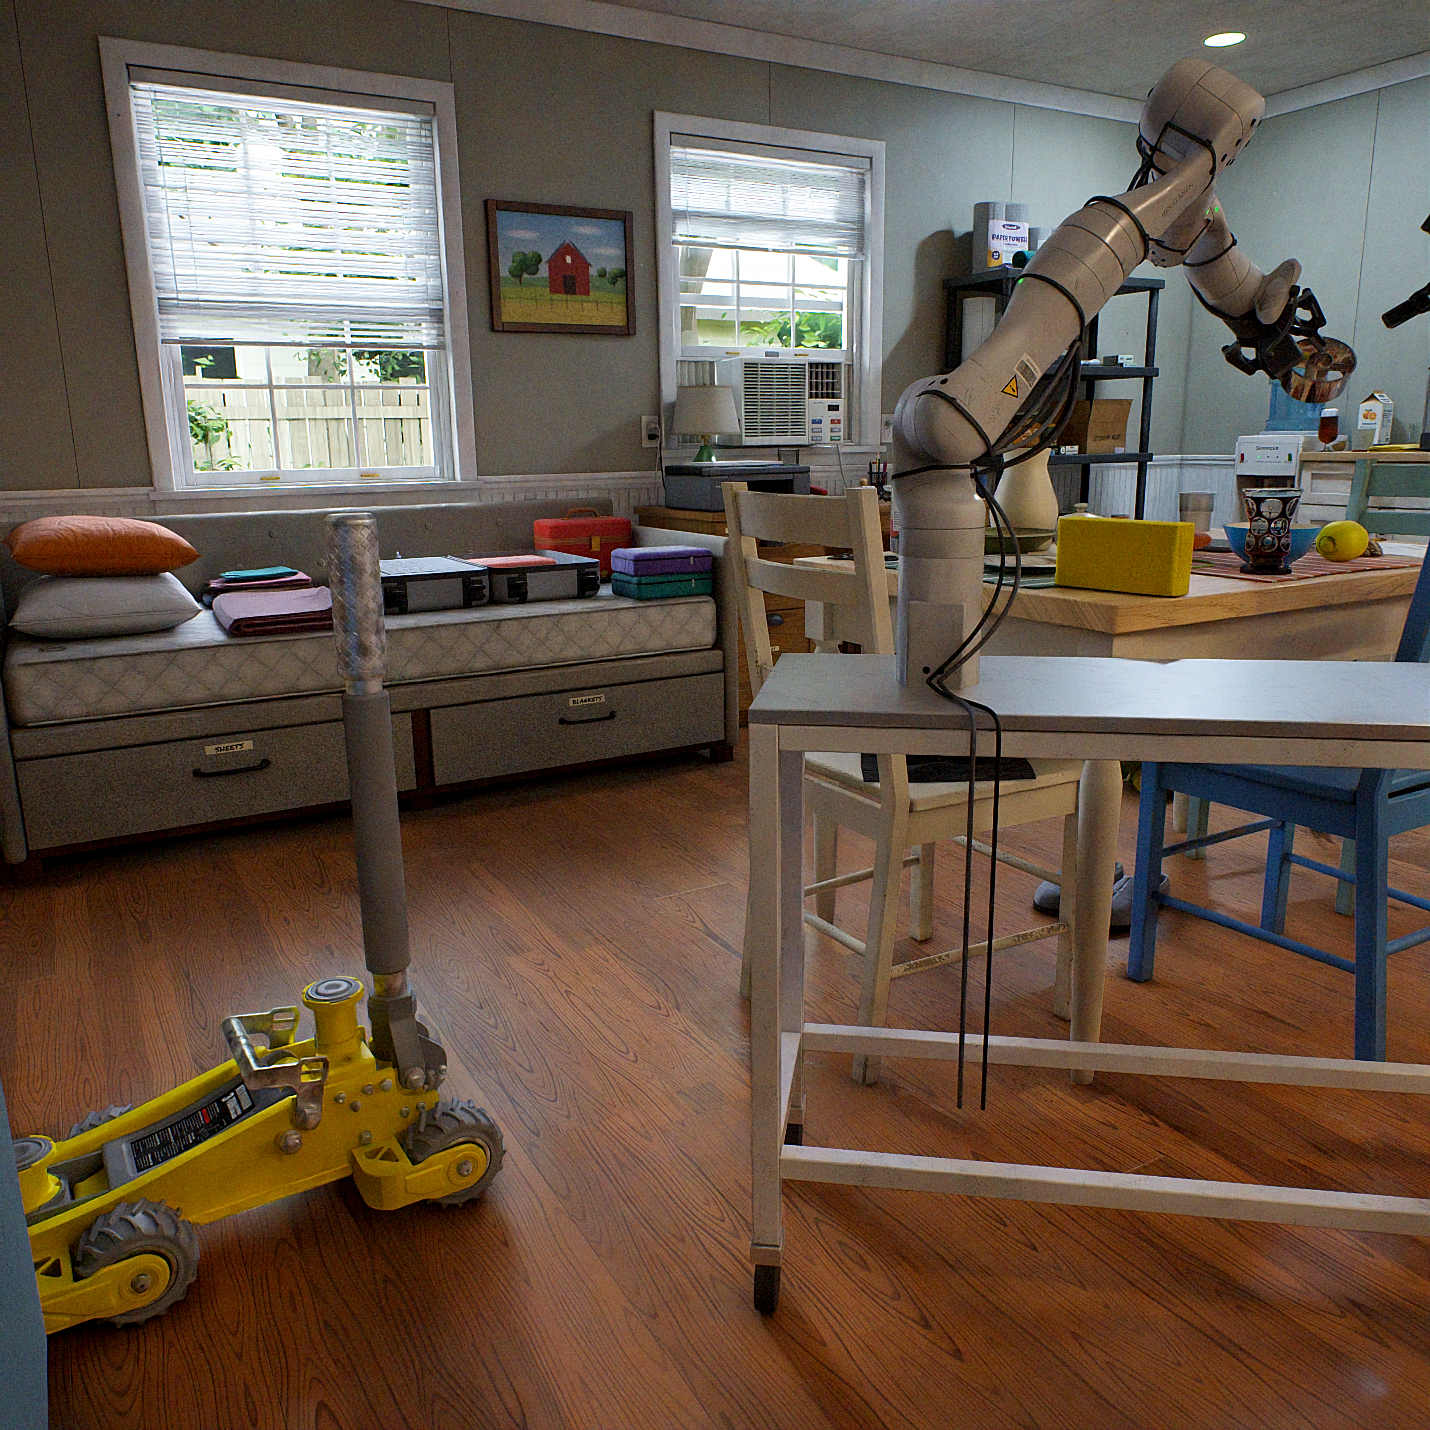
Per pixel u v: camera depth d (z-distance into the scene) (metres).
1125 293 5.063
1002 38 4.282
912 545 1.237
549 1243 1.465
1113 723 1.122
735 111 4.239
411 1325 1.332
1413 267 4.688
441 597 3.234
